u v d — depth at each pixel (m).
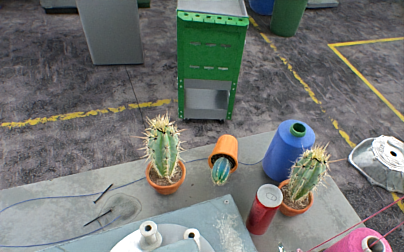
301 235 0.712
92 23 1.938
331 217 0.759
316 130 2.153
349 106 2.407
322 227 0.736
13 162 1.576
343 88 2.557
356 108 2.406
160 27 2.670
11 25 2.316
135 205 0.687
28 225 0.618
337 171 1.935
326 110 2.322
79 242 0.558
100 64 2.178
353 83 2.634
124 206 0.681
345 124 2.253
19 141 1.664
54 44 2.259
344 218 0.764
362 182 1.912
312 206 0.770
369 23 3.519
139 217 0.670
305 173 0.610
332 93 2.481
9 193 0.654
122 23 1.994
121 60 2.202
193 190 0.739
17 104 1.829
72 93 1.968
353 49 3.038
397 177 1.872
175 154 0.622
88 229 0.634
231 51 1.561
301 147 0.688
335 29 3.260
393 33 3.457
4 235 0.597
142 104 2.016
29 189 0.667
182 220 0.622
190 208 0.643
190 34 1.455
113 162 1.684
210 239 0.606
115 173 0.731
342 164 1.983
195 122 1.994
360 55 2.983
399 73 2.888
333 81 2.599
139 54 2.207
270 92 2.344
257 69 2.514
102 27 1.976
